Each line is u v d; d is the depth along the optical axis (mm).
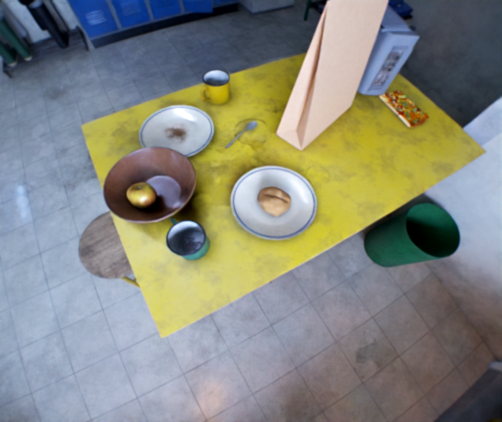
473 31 1450
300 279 1249
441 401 1009
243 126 722
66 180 1450
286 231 572
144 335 1112
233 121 729
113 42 2062
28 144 1561
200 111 717
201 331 1130
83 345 1078
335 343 1123
